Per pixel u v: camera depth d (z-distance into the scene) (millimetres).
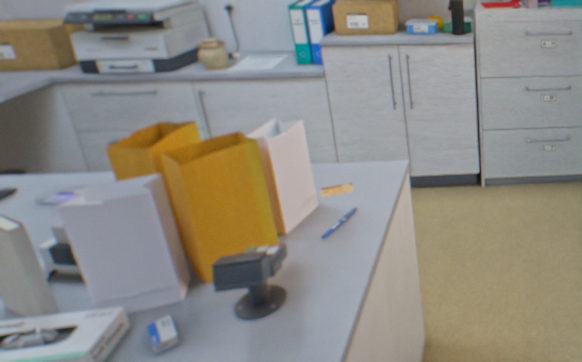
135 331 944
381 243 1218
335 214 1327
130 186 982
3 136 2535
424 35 2674
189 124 1173
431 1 2983
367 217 1315
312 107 2659
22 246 899
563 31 2676
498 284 2161
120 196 980
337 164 1599
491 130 2827
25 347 849
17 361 818
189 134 1174
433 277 2200
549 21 2649
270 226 1155
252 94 2600
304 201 1306
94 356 855
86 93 2508
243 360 884
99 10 2394
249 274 911
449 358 1792
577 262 2306
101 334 875
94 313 919
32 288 922
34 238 1216
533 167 2937
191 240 1055
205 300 1023
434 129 2777
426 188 2932
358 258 1155
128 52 2471
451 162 2858
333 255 1164
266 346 914
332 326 960
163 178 1086
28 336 862
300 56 2671
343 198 1403
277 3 2892
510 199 2824
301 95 2630
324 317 982
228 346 913
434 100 2720
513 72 2724
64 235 1071
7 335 899
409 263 1601
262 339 929
